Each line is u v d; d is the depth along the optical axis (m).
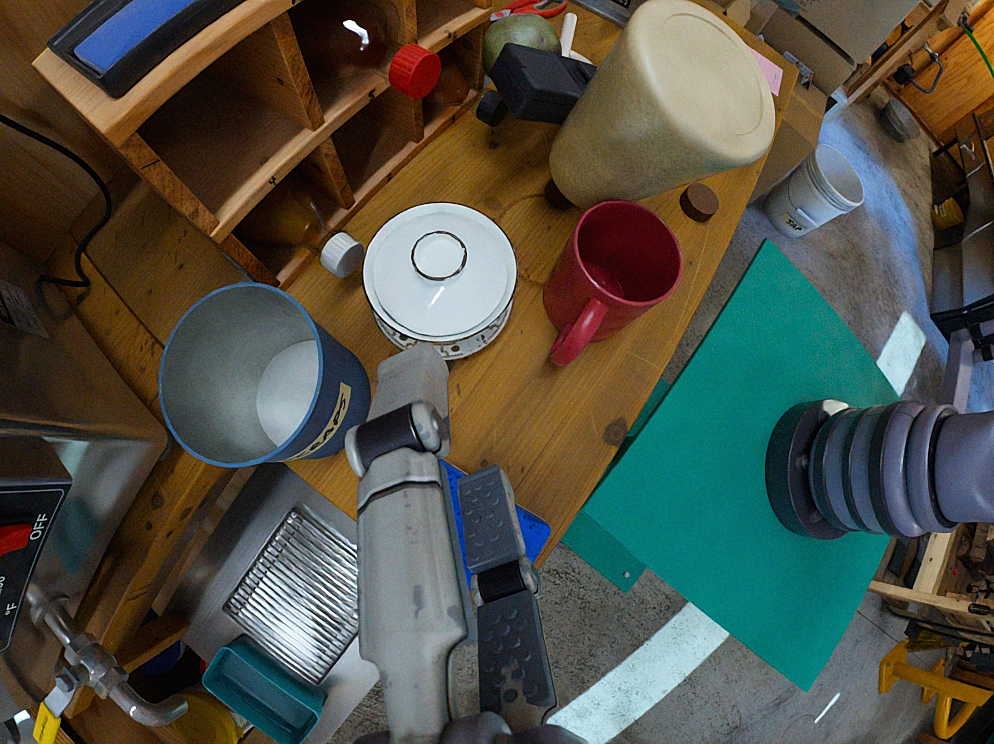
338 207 0.322
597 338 0.318
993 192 1.258
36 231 0.262
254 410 0.283
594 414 0.320
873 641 1.160
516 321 0.330
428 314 0.252
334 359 0.217
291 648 0.464
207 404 0.218
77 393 0.180
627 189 0.234
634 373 0.332
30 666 0.147
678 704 1.058
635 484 0.446
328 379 0.201
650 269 0.290
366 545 0.052
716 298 1.389
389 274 0.255
